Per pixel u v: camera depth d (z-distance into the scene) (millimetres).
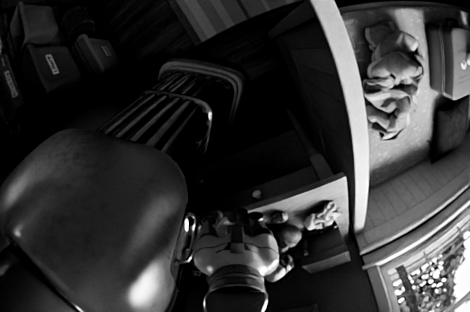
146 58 883
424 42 336
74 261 81
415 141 630
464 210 405
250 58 920
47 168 128
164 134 359
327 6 213
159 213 185
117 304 90
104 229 122
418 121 562
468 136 519
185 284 769
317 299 603
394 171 752
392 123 459
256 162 1105
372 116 514
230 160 1097
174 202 221
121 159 197
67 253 80
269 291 747
